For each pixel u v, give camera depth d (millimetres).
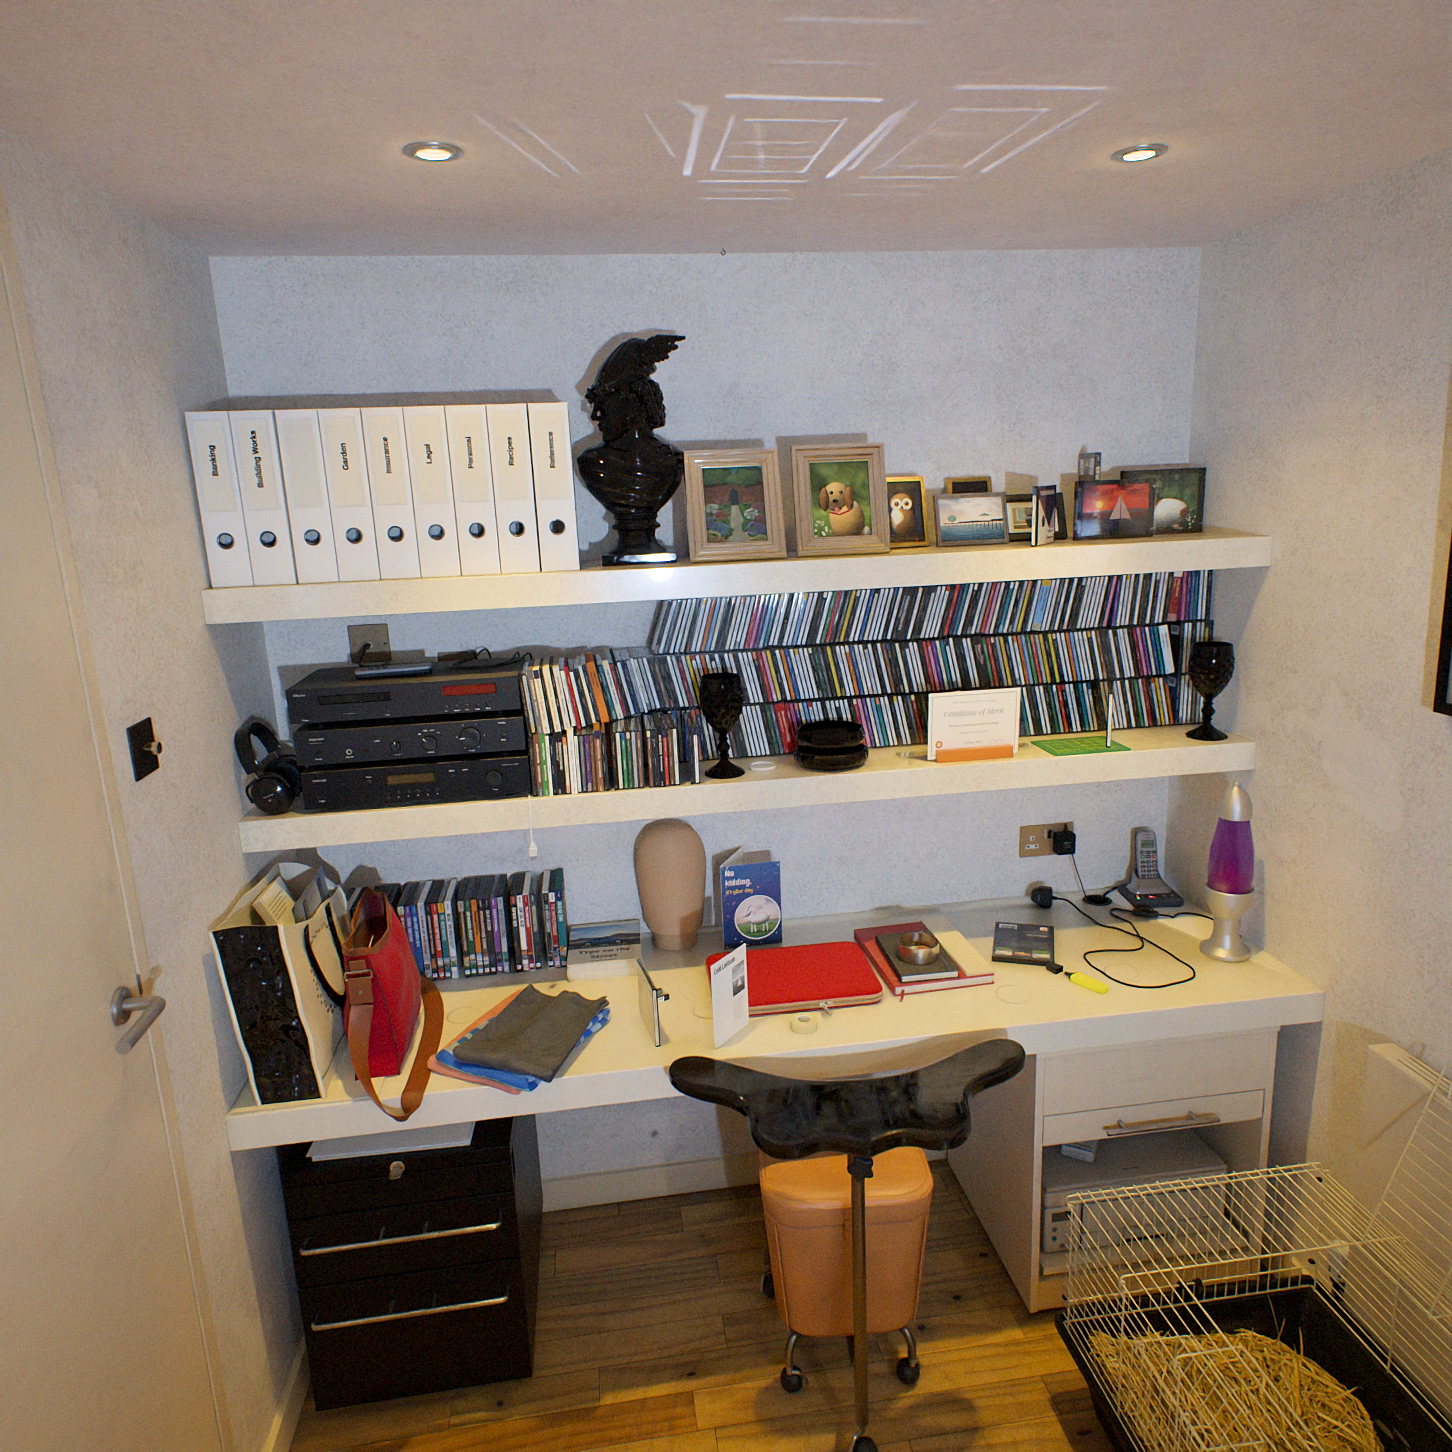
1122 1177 2265
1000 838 2614
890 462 2363
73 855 1361
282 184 1624
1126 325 2373
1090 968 2255
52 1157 1265
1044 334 2350
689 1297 2351
